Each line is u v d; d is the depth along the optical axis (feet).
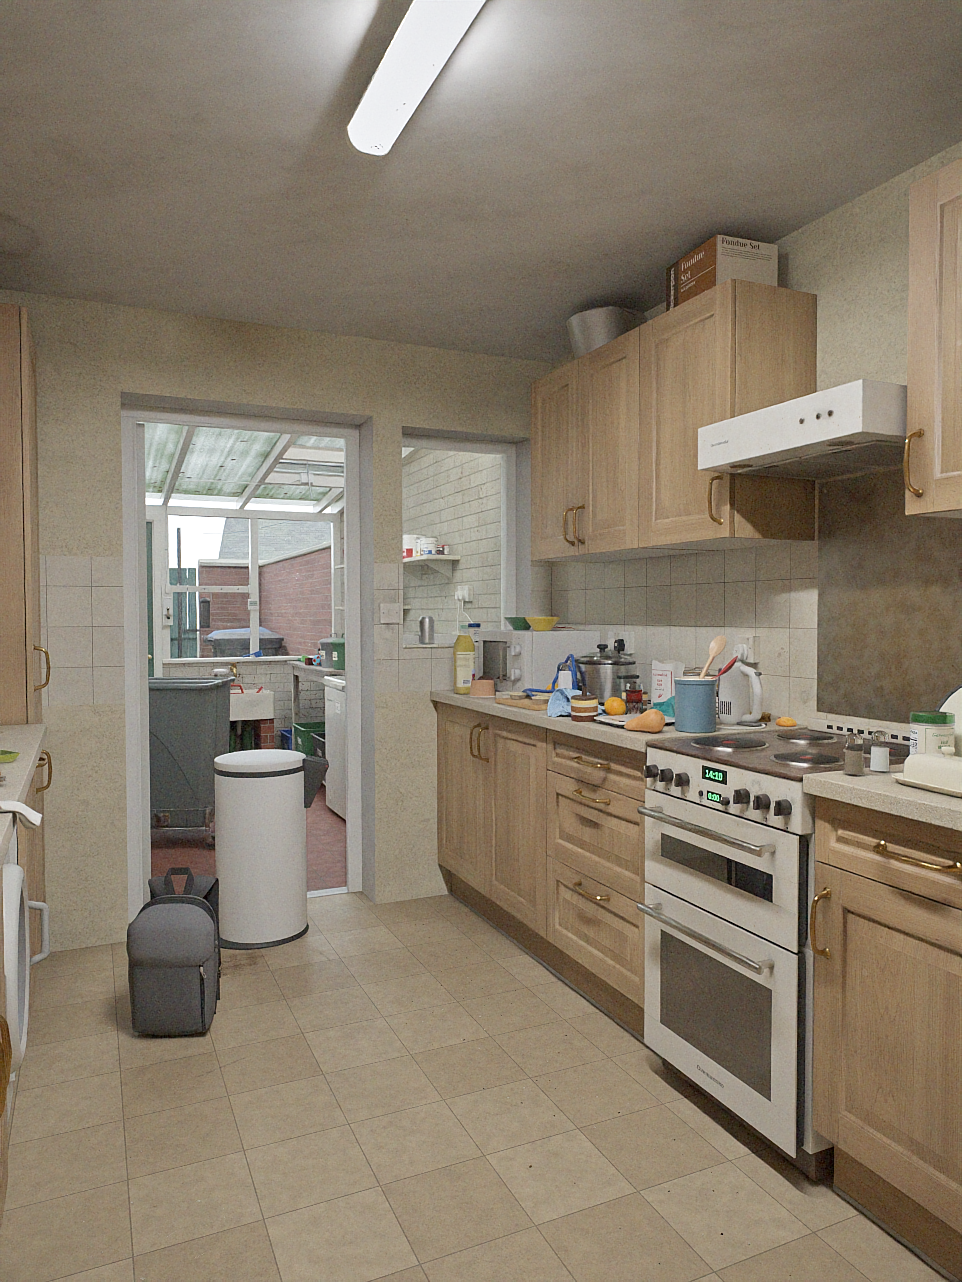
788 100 6.369
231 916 10.595
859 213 7.840
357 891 12.697
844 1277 5.307
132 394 10.737
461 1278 5.305
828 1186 6.149
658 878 7.409
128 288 10.022
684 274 8.755
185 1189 6.130
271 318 11.049
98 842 10.617
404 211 8.115
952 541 7.029
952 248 5.870
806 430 6.548
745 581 9.270
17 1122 6.942
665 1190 6.110
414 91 5.791
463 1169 6.345
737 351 7.916
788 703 8.725
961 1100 4.973
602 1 5.334
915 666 7.361
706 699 7.906
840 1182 6.059
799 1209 5.913
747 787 6.416
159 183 7.579
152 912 8.313
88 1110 7.108
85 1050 8.085
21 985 6.797
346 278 9.735
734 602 9.433
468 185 7.625
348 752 12.577
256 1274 5.340
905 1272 5.346
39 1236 5.670
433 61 5.476
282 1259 5.464
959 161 5.800
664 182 7.578
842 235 8.019
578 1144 6.641
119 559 10.629
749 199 7.893
